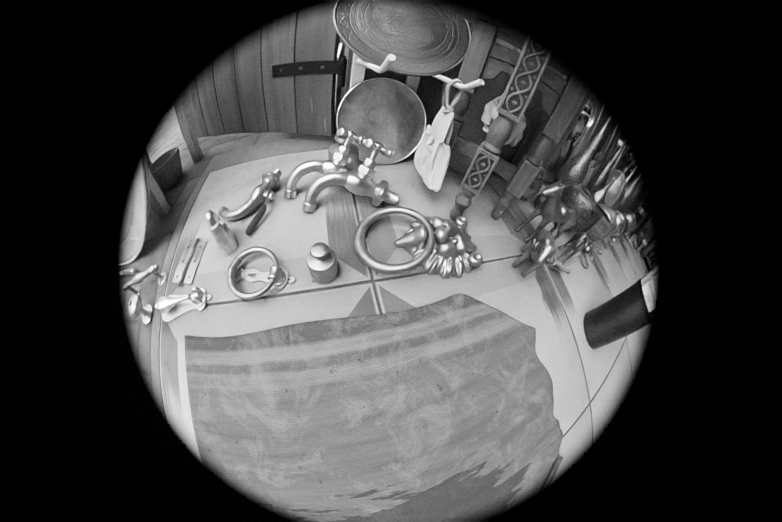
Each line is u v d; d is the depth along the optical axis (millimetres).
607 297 395
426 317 280
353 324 258
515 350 271
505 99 180
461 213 377
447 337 269
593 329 288
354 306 276
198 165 392
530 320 308
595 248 513
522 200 513
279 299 260
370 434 189
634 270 597
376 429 194
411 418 206
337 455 168
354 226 346
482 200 459
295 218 336
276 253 295
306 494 126
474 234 389
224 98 334
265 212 333
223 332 217
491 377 245
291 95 362
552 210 320
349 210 364
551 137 225
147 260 225
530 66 122
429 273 318
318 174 408
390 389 223
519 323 297
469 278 332
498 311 303
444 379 238
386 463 170
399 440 189
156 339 168
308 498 122
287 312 253
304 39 229
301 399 197
